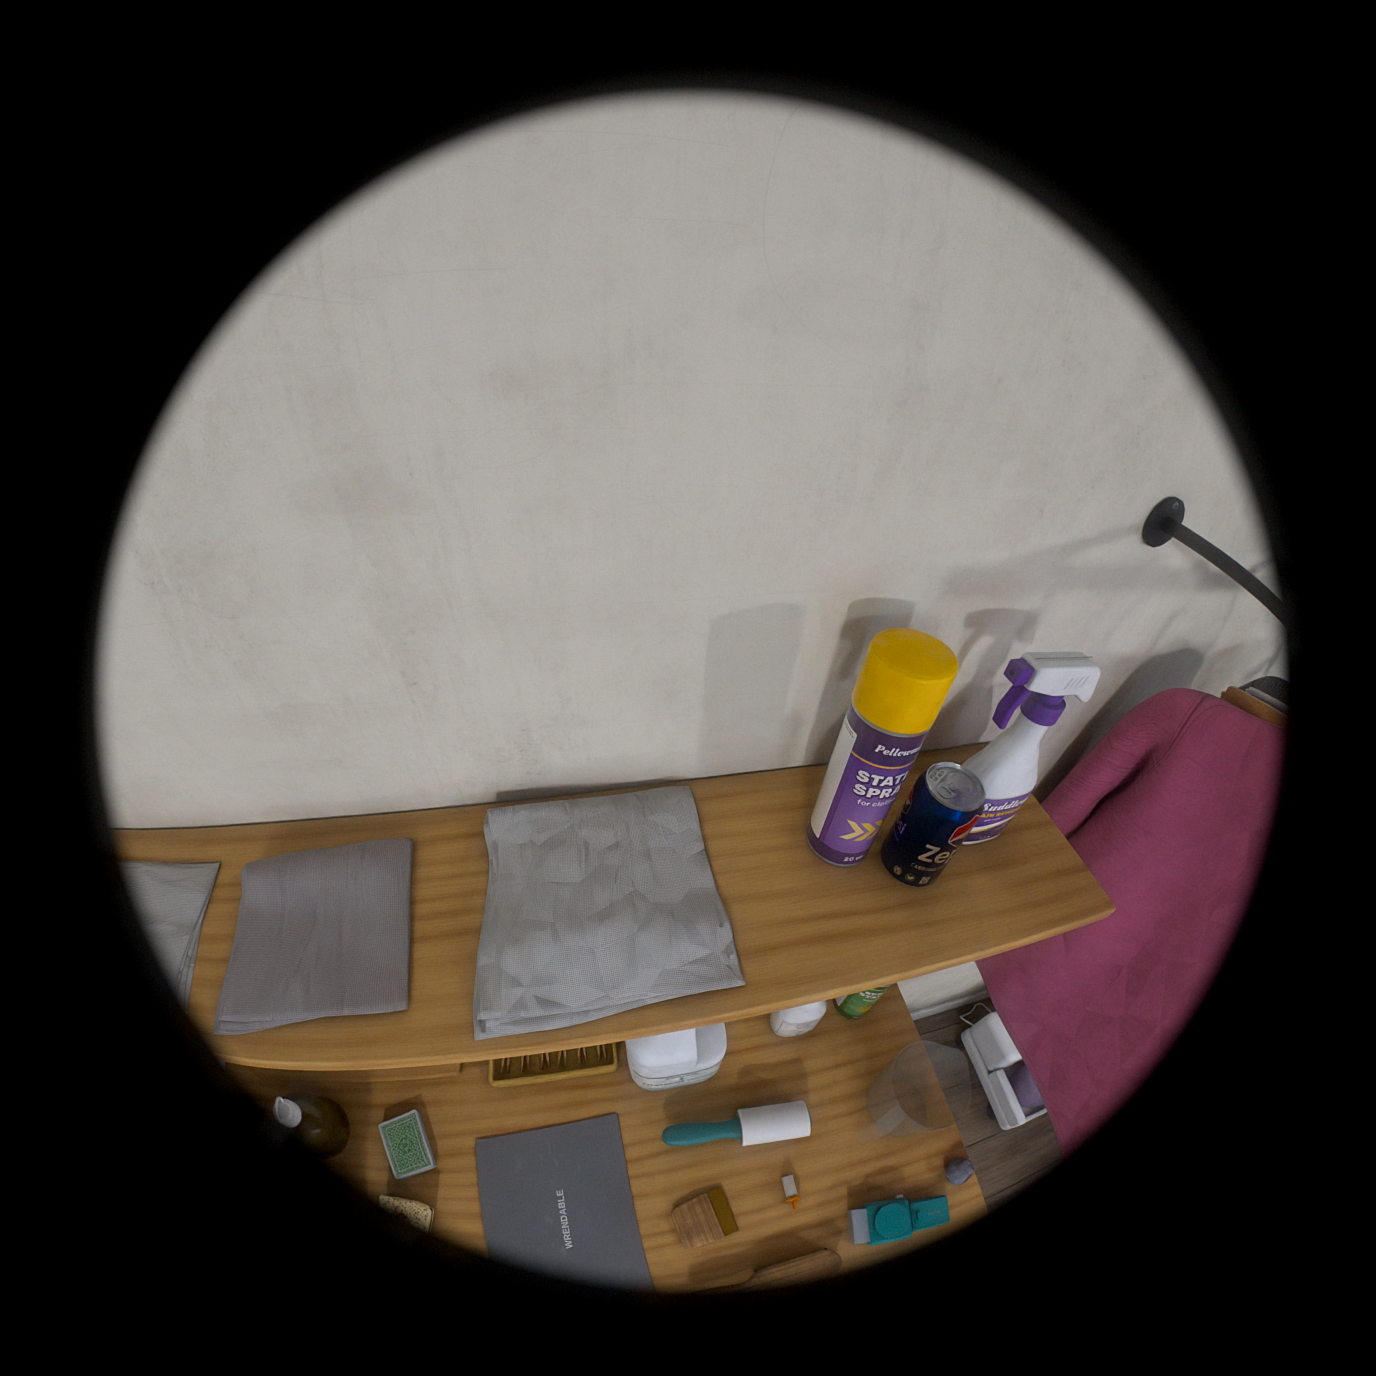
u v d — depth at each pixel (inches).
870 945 17.24
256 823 19.24
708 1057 27.46
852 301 11.84
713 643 17.93
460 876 18.32
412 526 13.38
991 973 32.19
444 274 9.95
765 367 12.56
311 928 16.01
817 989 16.07
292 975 14.73
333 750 17.67
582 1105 28.80
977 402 14.05
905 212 10.61
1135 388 14.36
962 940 17.41
